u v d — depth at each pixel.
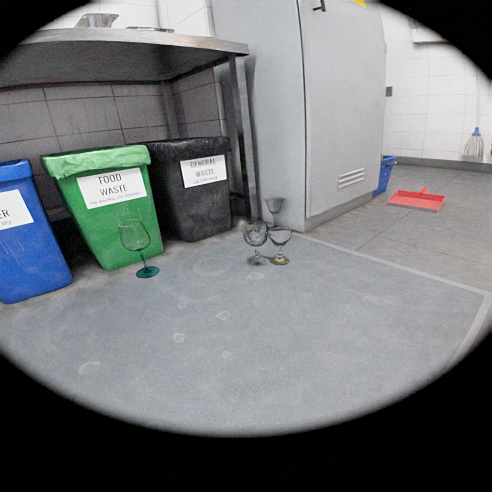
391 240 0.923
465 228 0.952
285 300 0.654
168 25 1.133
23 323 0.598
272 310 0.621
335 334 0.525
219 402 0.388
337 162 1.004
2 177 0.571
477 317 0.497
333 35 0.779
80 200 0.714
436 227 0.990
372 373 0.415
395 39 1.905
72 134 1.122
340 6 0.761
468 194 1.359
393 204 1.289
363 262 0.796
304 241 0.973
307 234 1.034
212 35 0.977
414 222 1.058
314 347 0.496
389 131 2.324
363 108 1.018
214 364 0.474
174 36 0.663
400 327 0.518
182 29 1.072
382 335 0.504
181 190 0.909
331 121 0.901
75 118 1.108
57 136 1.086
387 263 0.775
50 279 0.733
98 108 1.154
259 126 1.003
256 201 1.110
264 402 0.383
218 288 0.727
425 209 1.183
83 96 1.096
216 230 1.080
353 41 0.856
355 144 1.054
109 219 0.787
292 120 0.878
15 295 0.679
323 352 0.481
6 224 0.614
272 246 0.953
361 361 0.447
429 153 2.136
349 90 0.920
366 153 1.139
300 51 0.743
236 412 0.366
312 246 0.929
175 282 0.770
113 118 1.211
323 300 0.640
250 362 0.473
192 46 0.706
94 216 0.754
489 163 1.801
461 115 1.822
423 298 0.599
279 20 0.741
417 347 0.456
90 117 1.146
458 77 1.701
